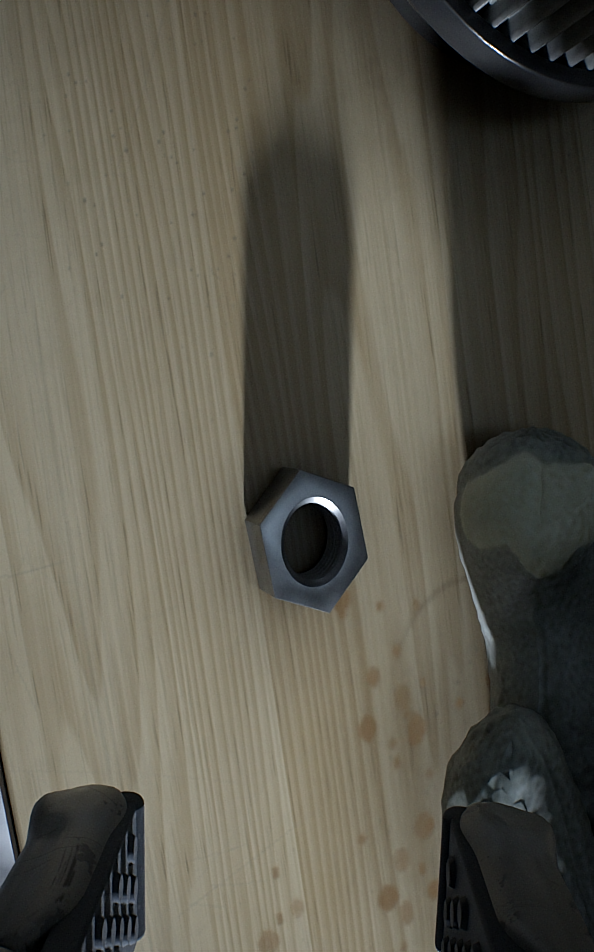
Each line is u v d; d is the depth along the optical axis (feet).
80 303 0.934
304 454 1.013
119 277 0.944
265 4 0.977
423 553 1.061
